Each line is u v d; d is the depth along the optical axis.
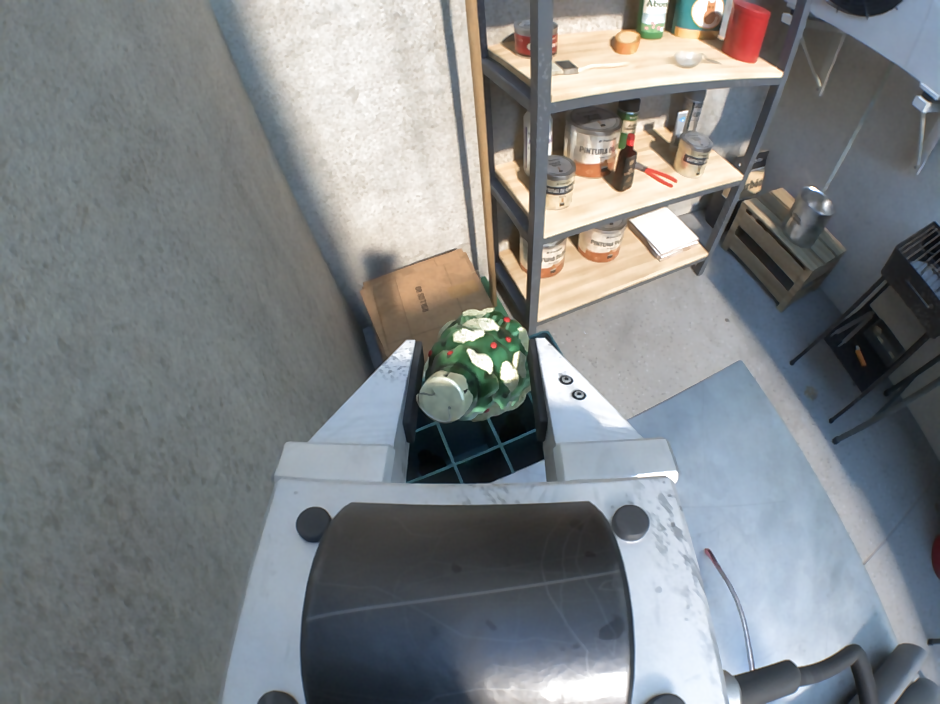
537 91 0.697
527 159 1.113
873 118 0.948
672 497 0.065
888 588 0.885
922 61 0.519
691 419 0.362
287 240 0.754
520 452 0.890
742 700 0.050
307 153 0.940
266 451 0.336
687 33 0.885
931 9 0.413
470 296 1.222
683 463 0.343
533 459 0.987
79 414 0.136
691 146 1.045
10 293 0.108
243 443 0.298
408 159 1.077
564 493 0.067
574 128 1.033
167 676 0.117
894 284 0.833
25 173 0.121
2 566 0.070
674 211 1.730
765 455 0.336
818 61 1.040
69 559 0.101
